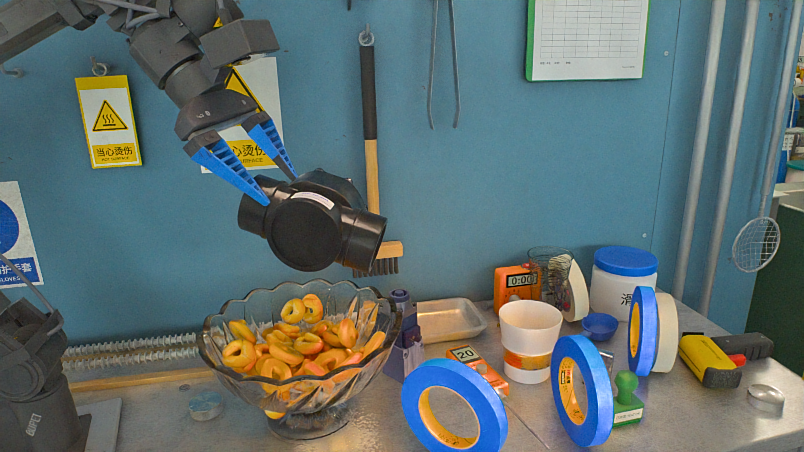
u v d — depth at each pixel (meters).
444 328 0.884
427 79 0.831
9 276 0.779
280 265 0.873
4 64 0.692
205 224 0.824
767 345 0.758
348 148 0.838
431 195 0.894
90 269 0.805
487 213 0.928
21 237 0.766
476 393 0.539
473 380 0.542
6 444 0.571
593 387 0.558
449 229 0.922
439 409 0.686
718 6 0.855
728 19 0.916
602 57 0.863
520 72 0.861
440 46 0.819
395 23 0.793
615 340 0.837
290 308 0.720
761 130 1.007
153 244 0.815
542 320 0.770
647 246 1.030
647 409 0.671
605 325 0.865
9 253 0.769
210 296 0.863
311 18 0.765
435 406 0.692
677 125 0.960
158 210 0.801
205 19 0.497
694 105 0.955
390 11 0.786
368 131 0.796
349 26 0.780
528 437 0.630
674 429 0.632
